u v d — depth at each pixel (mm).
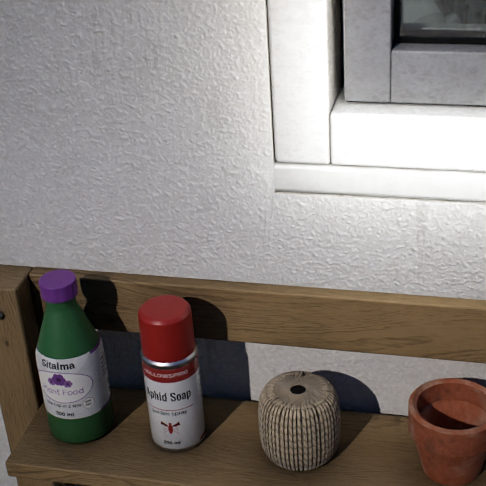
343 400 1072
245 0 886
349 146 931
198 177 982
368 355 1037
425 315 968
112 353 1112
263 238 999
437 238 956
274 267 1012
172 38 919
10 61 967
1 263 1087
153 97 951
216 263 1025
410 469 985
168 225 1016
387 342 993
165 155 978
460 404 987
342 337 1002
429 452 944
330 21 896
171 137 967
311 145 939
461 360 984
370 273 990
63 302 981
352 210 962
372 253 979
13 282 1040
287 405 963
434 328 973
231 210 991
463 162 913
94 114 974
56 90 971
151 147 978
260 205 981
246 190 977
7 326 1054
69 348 992
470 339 970
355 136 925
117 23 924
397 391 1051
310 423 960
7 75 975
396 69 907
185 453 1023
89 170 1006
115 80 952
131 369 1117
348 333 998
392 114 910
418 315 970
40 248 1066
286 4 880
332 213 968
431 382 978
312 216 974
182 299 980
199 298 1018
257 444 1028
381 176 938
